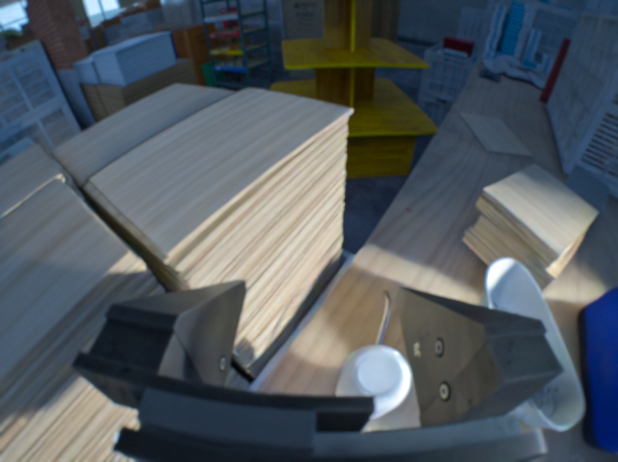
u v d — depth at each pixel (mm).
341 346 389
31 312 122
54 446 129
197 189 227
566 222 369
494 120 889
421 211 573
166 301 88
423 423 102
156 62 1340
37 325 117
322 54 1426
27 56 1118
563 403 252
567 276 433
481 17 2422
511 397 68
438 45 2134
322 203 373
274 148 265
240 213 232
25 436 107
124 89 1255
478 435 51
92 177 256
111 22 5266
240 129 298
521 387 63
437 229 537
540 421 230
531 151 754
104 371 55
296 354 383
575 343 341
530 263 380
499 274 354
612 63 452
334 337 399
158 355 65
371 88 1765
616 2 2510
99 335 66
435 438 51
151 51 1281
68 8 1622
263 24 3251
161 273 238
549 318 302
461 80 1867
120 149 304
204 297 102
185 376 76
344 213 1645
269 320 368
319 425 60
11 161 274
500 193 422
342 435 53
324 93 1769
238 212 226
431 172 668
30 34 2136
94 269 146
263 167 244
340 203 436
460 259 483
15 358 102
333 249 477
